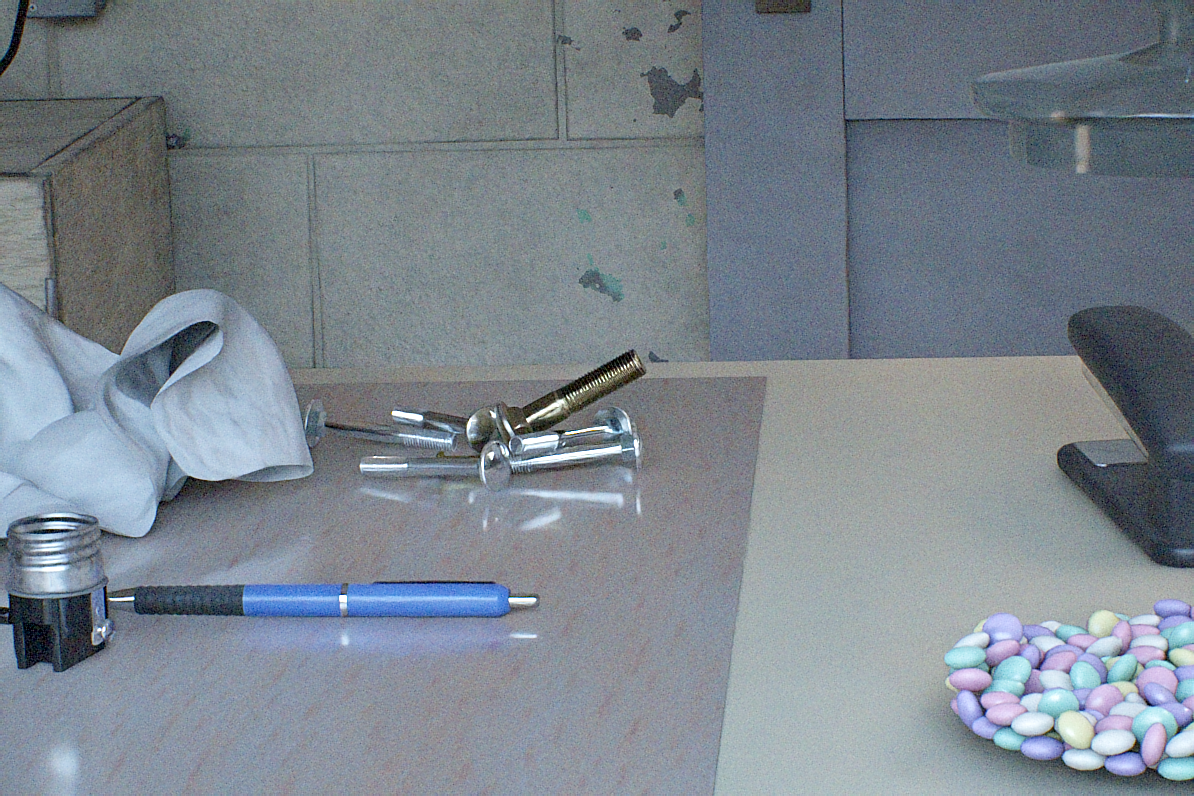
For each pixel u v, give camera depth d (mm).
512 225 2830
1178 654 947
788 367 1421
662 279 2830
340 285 2851
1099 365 1169
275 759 944
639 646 1037
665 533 1165
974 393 1362
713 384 1391
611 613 1073
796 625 1055
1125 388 1139
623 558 1136
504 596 1068
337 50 2811
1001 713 909
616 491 1224
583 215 2824
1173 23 2572
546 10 2791
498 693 996
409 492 1233
